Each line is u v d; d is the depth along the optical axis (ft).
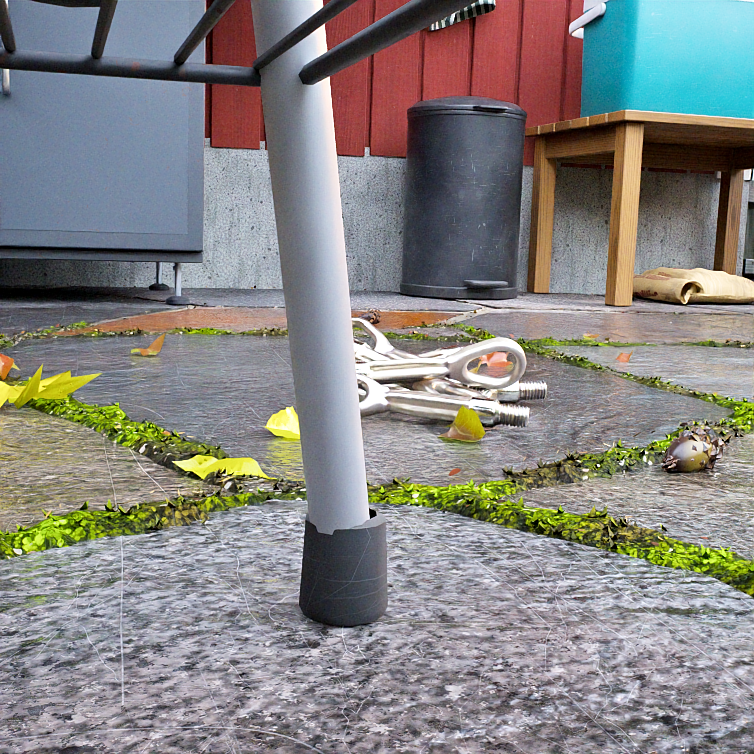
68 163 5.919
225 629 1.361
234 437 2.552
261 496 2.011
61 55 1.122
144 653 1.279
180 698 1.166
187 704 1.152
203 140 6.121
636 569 1.649
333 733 1.091
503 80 8.778
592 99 8.260
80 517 1.733
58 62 1.119
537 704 1.174
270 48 1.087
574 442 2.635
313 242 1.225
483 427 2.793
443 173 7.652
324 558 1.365
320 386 1.287
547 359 4.353
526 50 8.798
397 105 8.544
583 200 9.174
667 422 2.964
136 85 5.964
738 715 1.161
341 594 1.363
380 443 2.541
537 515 1.880
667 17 7.697
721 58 7.855
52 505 1.923
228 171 8.239
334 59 1.018
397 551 1.703
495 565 1.648
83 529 1.726
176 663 1.254
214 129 8.145
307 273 1.237
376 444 2.529
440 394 2.813
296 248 1.230
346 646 1.316
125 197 6.037
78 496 1.991
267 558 1.645
